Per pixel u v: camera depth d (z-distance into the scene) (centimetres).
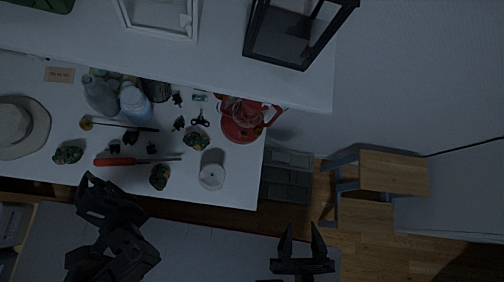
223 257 91.1
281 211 163.2
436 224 131.6
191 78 44.1
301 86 47.8
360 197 175.4
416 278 170.3
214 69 45.2
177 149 82.3
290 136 144.6
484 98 85.0
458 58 68.7
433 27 60.0
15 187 139.0
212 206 155.9
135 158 79.3
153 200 150.5
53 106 78.2
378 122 112.8
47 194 141.1
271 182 156.7
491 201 109.0
